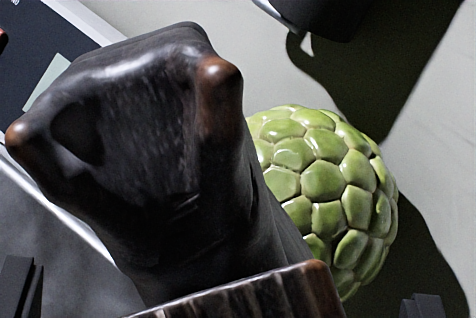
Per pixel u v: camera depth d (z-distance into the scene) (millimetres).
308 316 244
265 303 244
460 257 540
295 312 244
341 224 495
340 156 502
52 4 611
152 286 287
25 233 598
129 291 570
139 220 276
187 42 270
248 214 279
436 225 544
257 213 282
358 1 528
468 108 533
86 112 275
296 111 518
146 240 278
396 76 549
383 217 506
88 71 277
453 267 542
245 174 276
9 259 265
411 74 545
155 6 609
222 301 244
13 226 602
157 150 275
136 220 275
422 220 547
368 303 563
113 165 275
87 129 275
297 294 243
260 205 284
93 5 627
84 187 267
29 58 613
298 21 529
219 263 282
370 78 555
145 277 284
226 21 590
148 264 281
